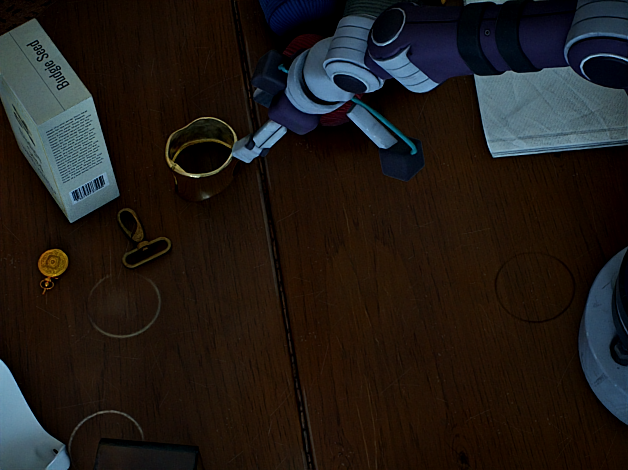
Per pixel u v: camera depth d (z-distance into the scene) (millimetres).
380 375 1248
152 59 1404
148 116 1374
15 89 1209
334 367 1253
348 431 1226
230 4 1431
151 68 1399
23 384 1255
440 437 1222
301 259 1301
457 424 1226
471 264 1294
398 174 1093
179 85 1389
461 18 931
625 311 1149
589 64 880
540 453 1213
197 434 1229
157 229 1319
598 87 1365
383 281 1289
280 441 1224
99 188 1308
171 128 1367
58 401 1246
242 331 1271
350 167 1342
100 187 1308
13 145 1364
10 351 1269
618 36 861
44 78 1213
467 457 1213
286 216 1321
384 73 992
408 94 1377
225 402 1241
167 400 1244
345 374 1250
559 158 1341
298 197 1330
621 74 879
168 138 1313
